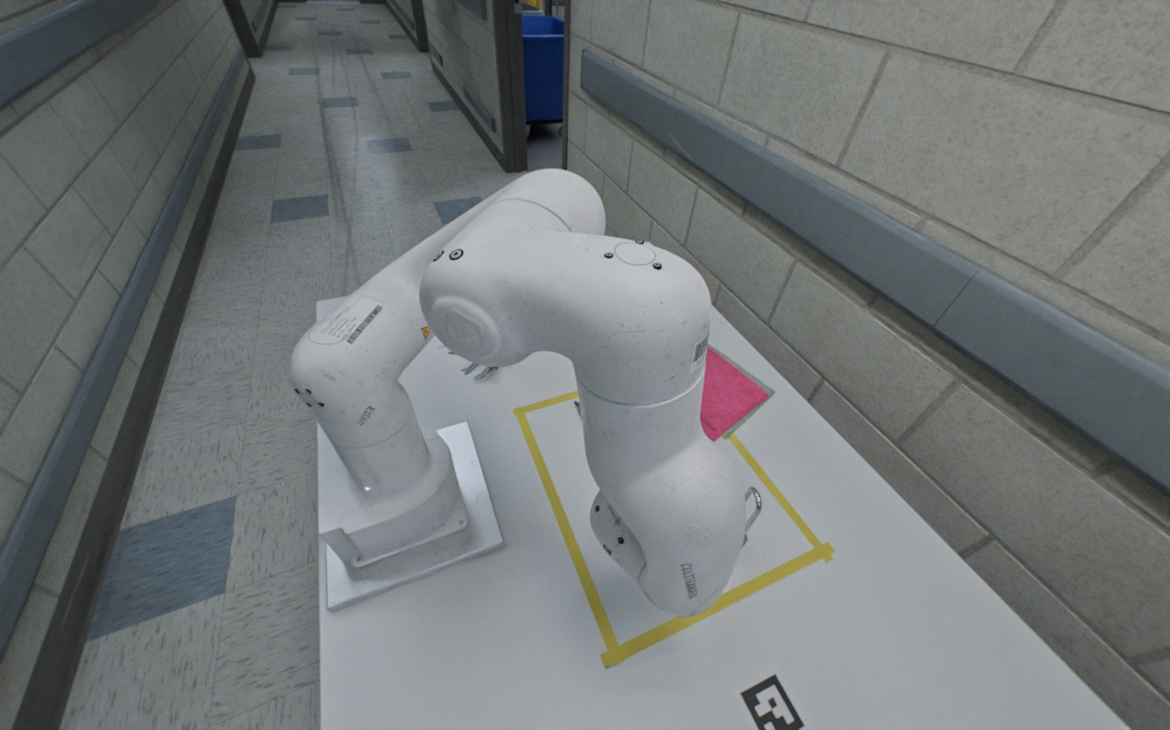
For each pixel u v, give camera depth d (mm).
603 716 427
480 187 3037
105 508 1274
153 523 1310
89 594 1152
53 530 1075
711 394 716
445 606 487
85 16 1781
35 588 1027
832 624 496
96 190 1612
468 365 747
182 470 1435
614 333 211
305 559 1263
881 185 809
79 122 1618
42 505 1062
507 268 223
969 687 461
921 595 524
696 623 489
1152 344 554
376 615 477
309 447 1521
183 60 2766
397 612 480
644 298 207
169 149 2263
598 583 513
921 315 773
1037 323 630
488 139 3496
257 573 1230
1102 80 538
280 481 1427
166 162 2195
